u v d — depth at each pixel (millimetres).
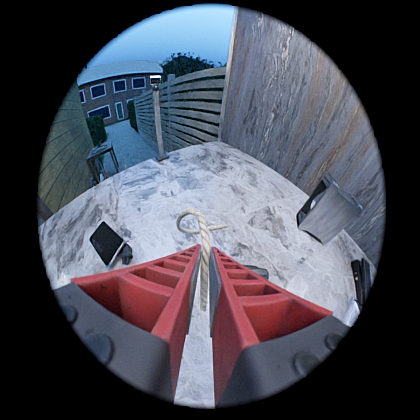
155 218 267
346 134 201
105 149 1243
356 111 128
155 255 207
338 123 211
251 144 591
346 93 128
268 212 330
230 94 520
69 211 214
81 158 901
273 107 398
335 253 236
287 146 440
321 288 170
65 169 507
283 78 289
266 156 553
